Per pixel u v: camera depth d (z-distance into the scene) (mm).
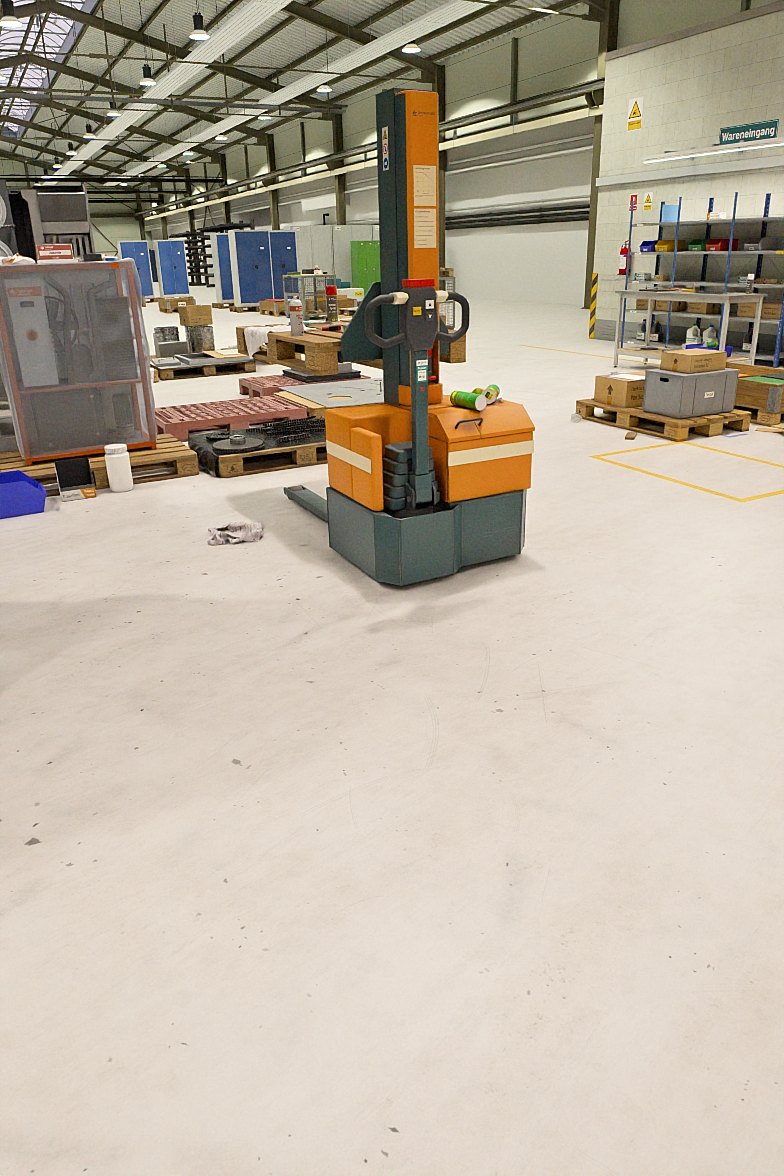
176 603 3351
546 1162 1248
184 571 3693
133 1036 1473
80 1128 1311
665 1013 1493
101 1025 1495
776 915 1708
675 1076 1375
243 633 3069
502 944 1658
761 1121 1295
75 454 5223
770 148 9614
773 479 4939
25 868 1894
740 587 3376
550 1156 1256
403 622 3130
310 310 19990
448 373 9592
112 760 2304
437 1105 1340
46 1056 1435
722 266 10588
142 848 1954
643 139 11293
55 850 1952
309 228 24347
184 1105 1347
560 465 5361
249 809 2087
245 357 10007
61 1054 1439
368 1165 1250
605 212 12238
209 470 5297
